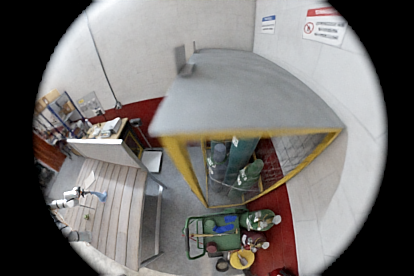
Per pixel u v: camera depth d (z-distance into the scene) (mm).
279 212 616
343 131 211
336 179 224
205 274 708
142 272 584
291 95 272
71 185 1259
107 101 1263
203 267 798
